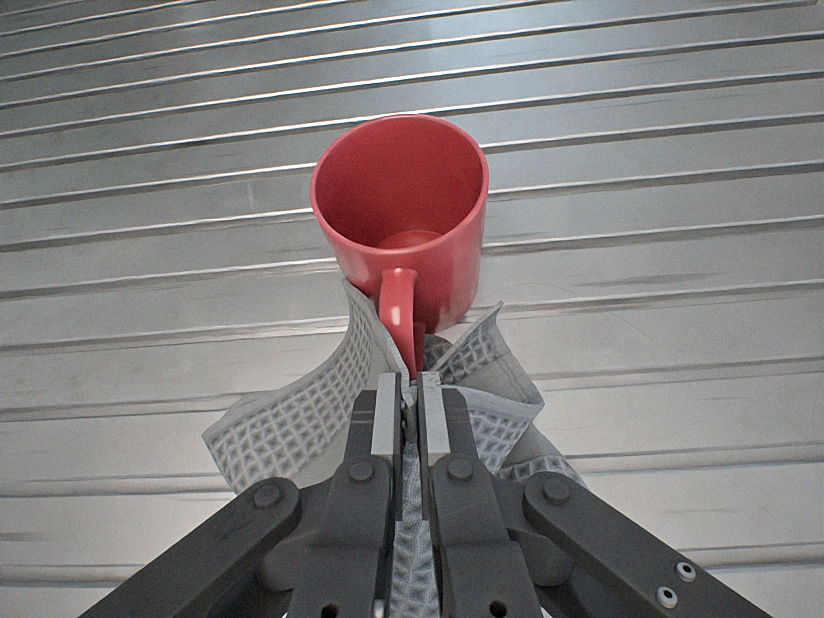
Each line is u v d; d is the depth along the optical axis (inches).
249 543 2.88
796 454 8.49
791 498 7.78
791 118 11.79
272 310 10.80
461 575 2.44
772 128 11.56
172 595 2.55
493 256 11.31
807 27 13.16
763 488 7.90
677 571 2.58
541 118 12.65
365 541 2.87
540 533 3.11
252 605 3.22
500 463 7.74
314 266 11.55
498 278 10.48
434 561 3.54
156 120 14.66
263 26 16.43
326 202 8.08
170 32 17.04
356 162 8.51
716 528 7.72
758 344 9.08
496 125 12.72
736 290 9.81
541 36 14.31
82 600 8.36
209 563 2.75
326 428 8.49
